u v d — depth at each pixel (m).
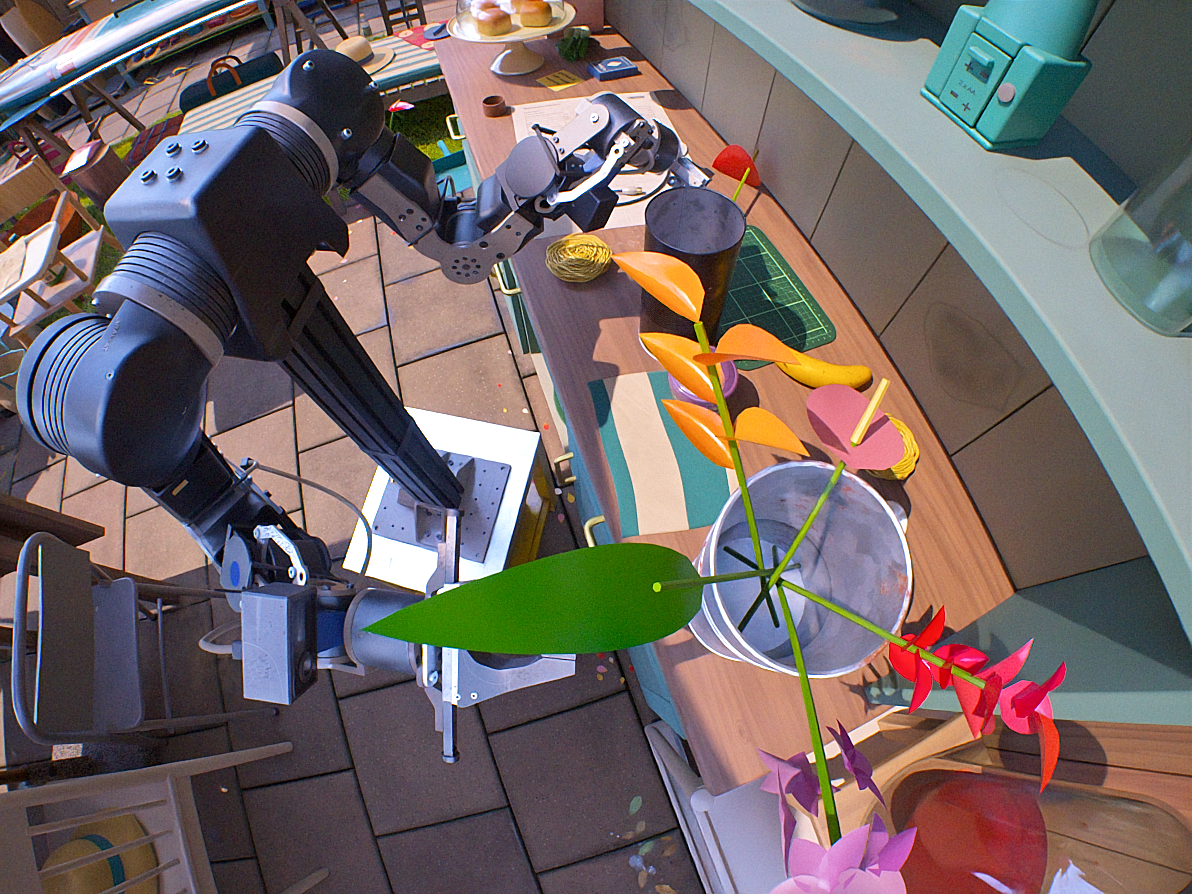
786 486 0.390
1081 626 0.288
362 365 0.537
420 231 0.487
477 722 1.211
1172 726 0.313
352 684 1.243
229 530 0.364
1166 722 0.153
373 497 0.965
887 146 0.249
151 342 0.241
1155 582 0.267
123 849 0.557
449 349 1.676
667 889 1.027
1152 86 0.212
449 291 1.773
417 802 1.120
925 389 0.583
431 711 1.220
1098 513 0.371
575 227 0.724
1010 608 0.447
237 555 0.343
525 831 1.096
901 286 0.565
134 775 0.656
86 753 1.035
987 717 0.203
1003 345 0.442
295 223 0.334
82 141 2.664
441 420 1.031
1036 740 0.503
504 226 0.490
